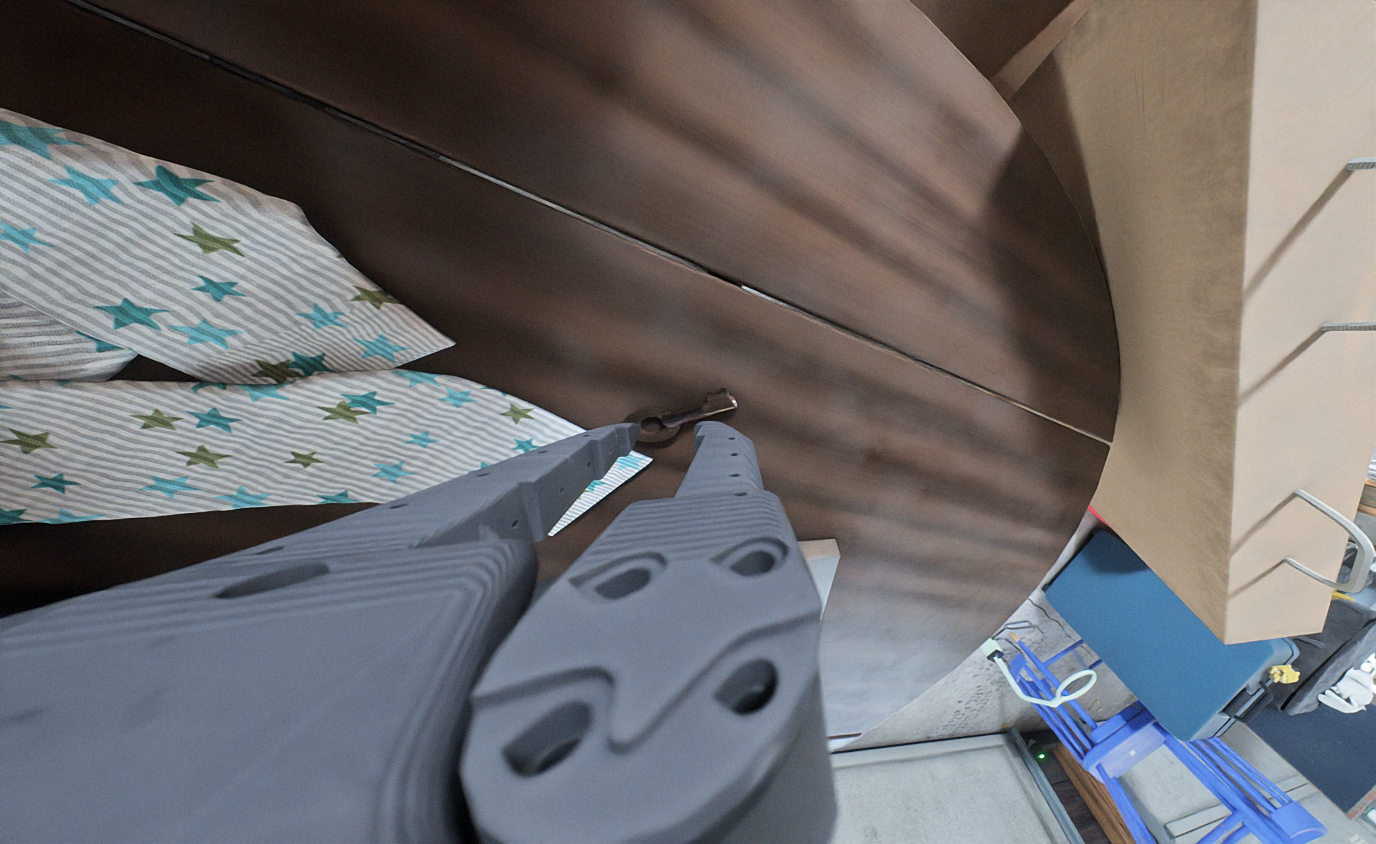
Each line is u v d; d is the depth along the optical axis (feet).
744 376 0.614
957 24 1.438
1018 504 0.947
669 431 0.586
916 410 0.747
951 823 4.918
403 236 0.432
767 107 0.505
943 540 0.905
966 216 0.648
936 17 1.446
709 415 0.618
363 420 0.466
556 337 0.513
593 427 0.568
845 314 0.632
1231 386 0.618
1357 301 0.538
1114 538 4.893
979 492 0.886
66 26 0.323
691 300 0.550
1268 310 0.544
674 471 0.632
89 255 0.350
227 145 0.371
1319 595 0.903
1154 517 1.087
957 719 5.879
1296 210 0.478
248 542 0.485
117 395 0.394
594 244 0.491
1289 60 0.404
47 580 0.438
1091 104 0.643
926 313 0.682
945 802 5.130
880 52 0.527
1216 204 0.510
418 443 0.494
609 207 0.483
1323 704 5.602
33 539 0.423
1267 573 0.859
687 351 0.573
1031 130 0.842
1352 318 0.551
